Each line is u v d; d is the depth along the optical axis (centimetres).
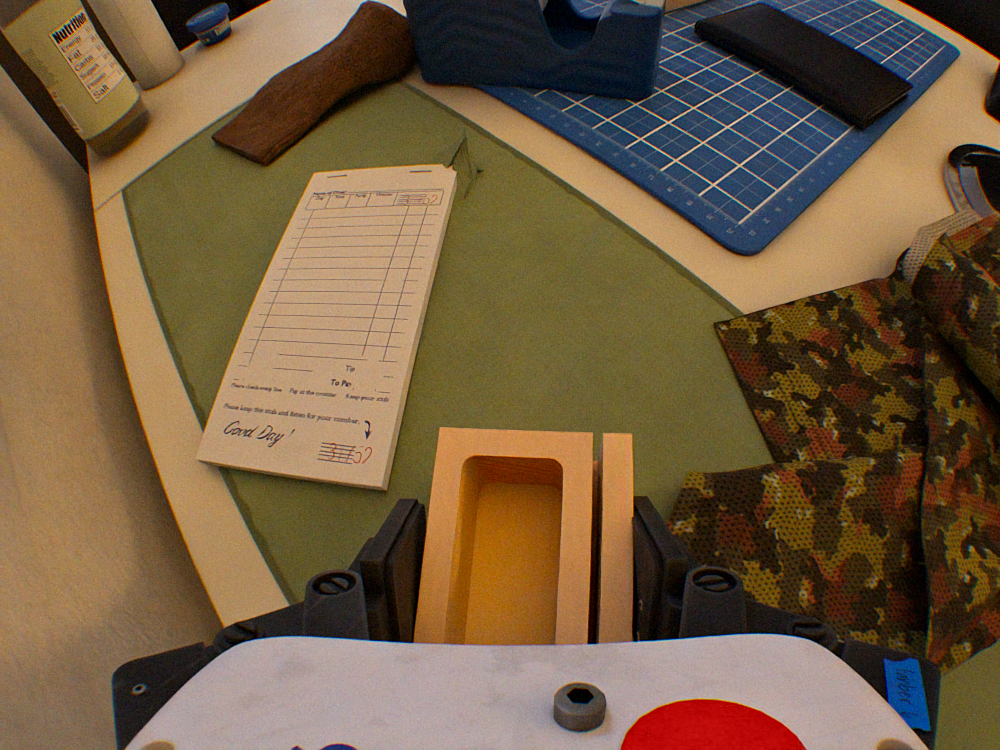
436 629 11.3
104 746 9.7
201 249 25.4
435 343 20.4
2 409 14.8
